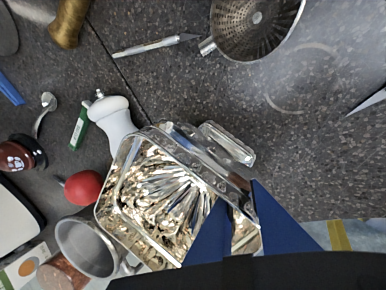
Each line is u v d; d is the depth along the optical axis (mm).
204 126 263
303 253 69
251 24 218
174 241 242
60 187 487
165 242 234
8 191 531
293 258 69
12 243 523
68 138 408
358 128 218
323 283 62
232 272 71
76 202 362
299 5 179
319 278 63
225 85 250
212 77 253
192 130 181
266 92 235
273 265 69
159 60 272
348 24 195
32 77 376
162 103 295
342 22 196
